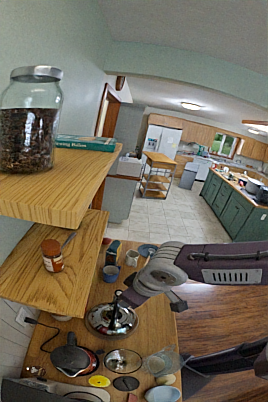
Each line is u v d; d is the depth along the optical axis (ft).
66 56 1.296
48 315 2.001
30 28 0.570
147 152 14.187
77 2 0.646
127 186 8.627
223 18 0.969
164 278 0.807
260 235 8.863
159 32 1.822
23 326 1.382
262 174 17.552
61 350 1.096
